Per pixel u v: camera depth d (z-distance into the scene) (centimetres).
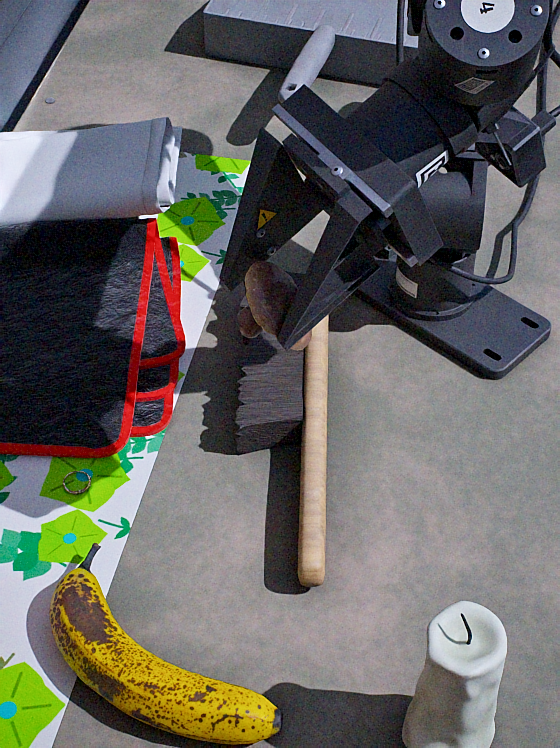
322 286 74.2
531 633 85.1
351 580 87.9
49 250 106.7
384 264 108.1
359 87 127.2
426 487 93.4
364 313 105.6
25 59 137.5
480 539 90.2
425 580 87.9
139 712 78.8
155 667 79.5
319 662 83.7
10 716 81.0
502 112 74.9
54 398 97.5
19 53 138.0
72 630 81.5
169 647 84.4
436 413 98.2
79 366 99.3
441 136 72.2
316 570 85.3
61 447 95.1
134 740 80.0
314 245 111.3
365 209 69.5
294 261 109.9
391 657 83.9
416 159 72.2
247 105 125.2
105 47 132.1
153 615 86.1
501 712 81.2
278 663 83.6
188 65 129.8
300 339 76.8
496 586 87.6
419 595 87.1
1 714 81.1
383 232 75.2
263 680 82.8
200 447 96.0
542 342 103.0
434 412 98.3
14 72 135.8
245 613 86.2
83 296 104.6
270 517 91.6
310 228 112.8
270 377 96.3
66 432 95.8
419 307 103.3
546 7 64.8
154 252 108.7
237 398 99.3
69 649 81.4
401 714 81.1
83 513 91.8
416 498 92.7
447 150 73.0
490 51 64.7
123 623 85.7
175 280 107.0
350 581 87.9
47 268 106.7
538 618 85.9
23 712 81.2
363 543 90.0
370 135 71.7
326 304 75.2
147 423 96.9
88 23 135.1
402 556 89.3
